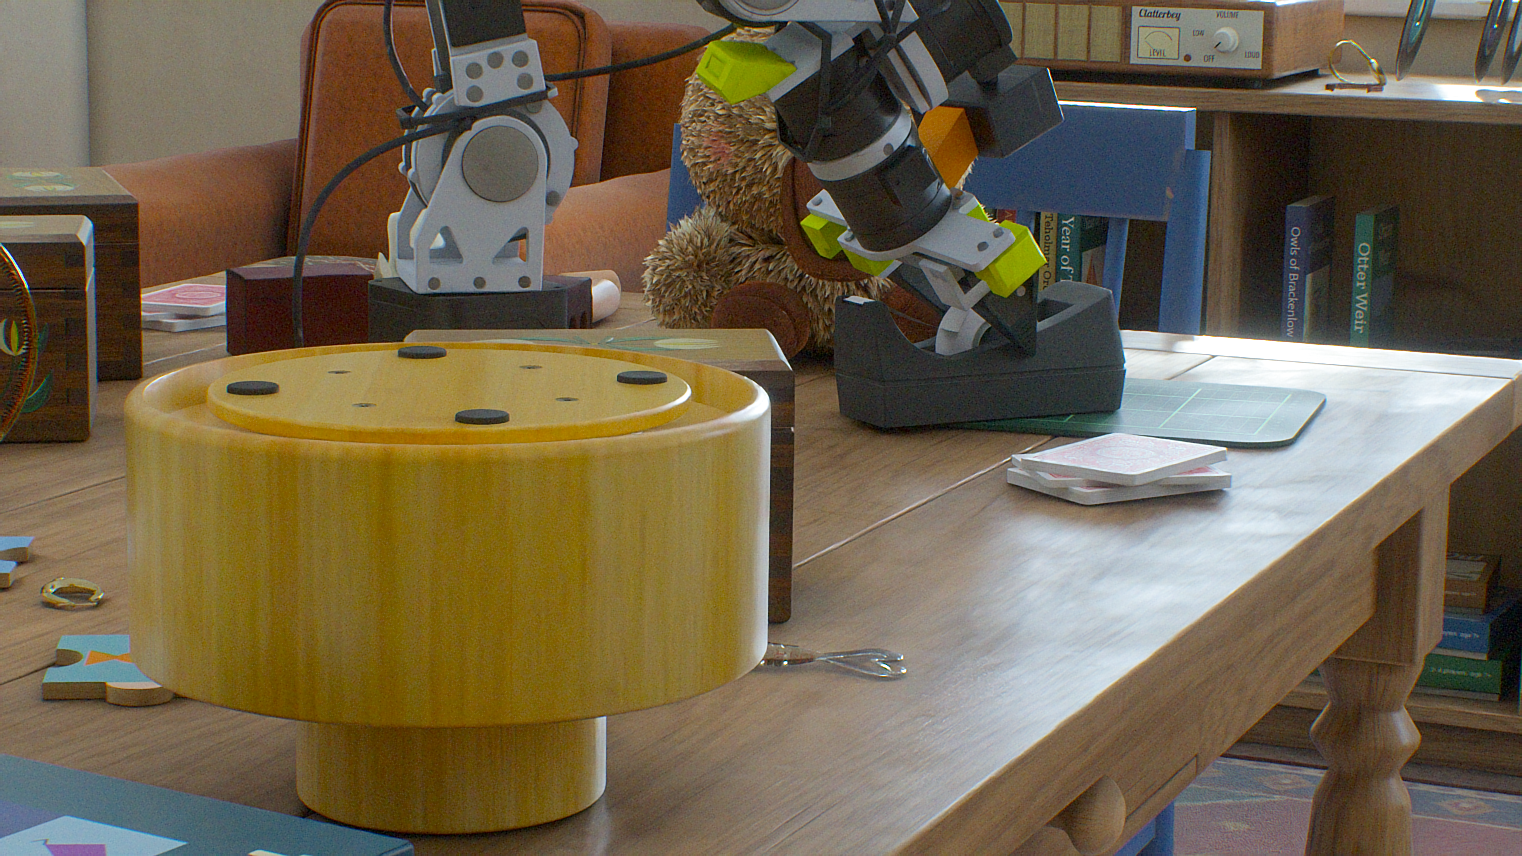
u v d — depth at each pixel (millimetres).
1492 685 3732
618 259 3872
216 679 939
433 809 978
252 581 926
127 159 4799
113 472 1531
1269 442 1640
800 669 1189
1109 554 1390
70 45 4758
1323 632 1758
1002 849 1072
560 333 1302
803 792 1035
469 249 1549
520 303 1564
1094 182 2199
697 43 1622
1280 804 3554
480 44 1544
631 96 4224
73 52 4766
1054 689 1166
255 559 924
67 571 1327
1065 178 2209
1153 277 4164
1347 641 1888
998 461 1595
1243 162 3769
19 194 1762
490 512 912
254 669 930
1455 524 4059
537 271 1559
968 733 1107
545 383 1011
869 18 1575
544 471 914
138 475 962
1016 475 1531
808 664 1196
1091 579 1342
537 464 913
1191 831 3451
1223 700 1572
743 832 992
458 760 976
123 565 1340
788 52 1601
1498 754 3705
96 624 1239
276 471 916
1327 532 1468
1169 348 1963
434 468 907
